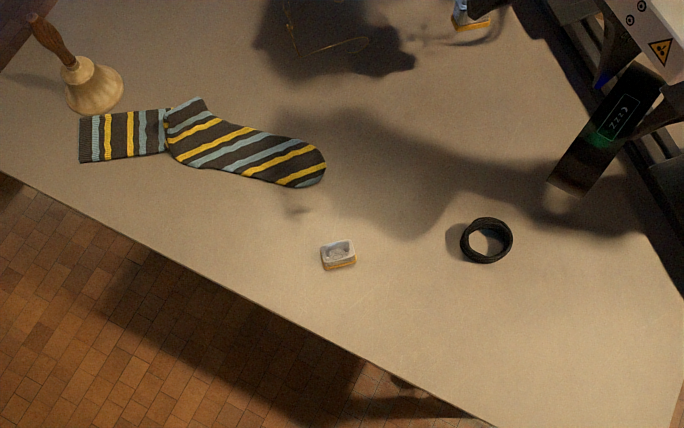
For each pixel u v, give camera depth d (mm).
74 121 727
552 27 768
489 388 627
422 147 718
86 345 1369
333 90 743
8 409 1323
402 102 738
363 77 749
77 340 1373
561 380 630
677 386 629
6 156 712
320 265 670
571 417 618
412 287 662
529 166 710
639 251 677
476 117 731
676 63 296
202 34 769
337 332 645
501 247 677
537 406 621
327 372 1352
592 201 696
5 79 746
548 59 759
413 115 732
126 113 722
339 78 749
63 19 776
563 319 651
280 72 751
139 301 1403
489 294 660
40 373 1348
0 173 1508
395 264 670
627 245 679
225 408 1326
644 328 648
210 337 1376
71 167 707
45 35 606
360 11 782
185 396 1334
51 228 1461
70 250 1443
